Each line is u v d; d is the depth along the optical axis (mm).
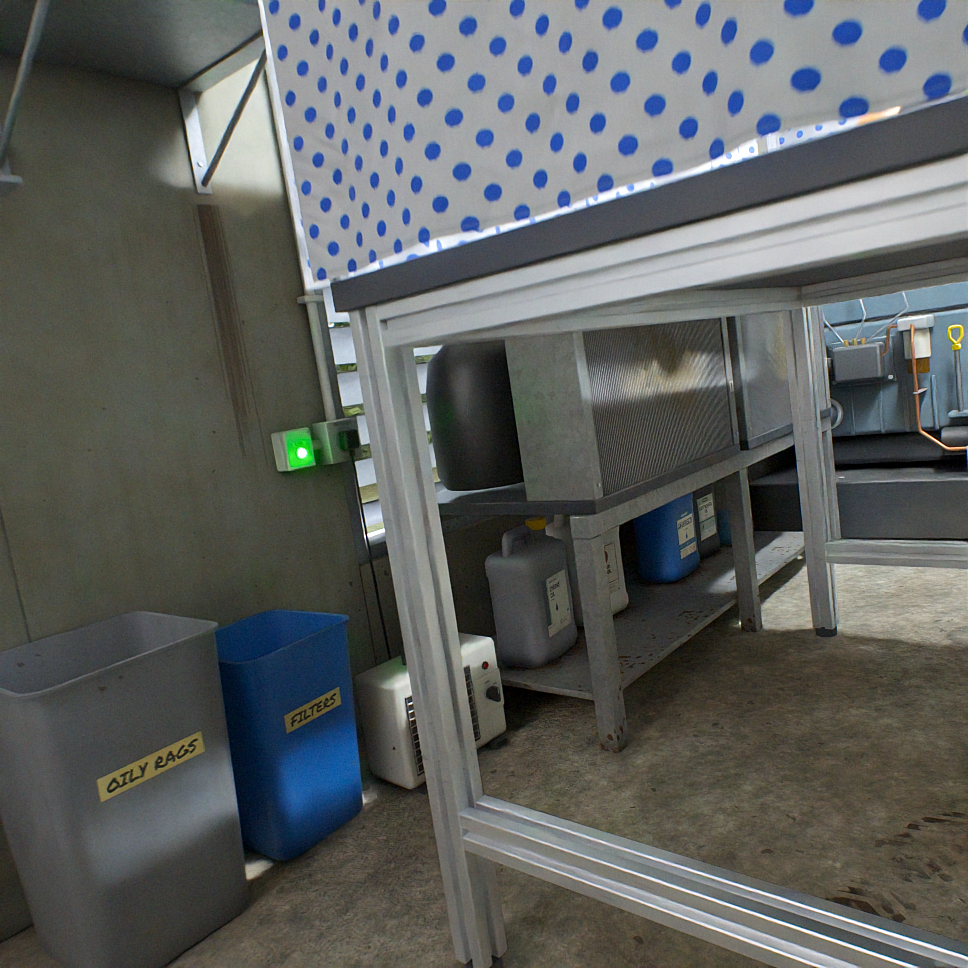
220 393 1478
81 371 1290
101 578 1305
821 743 1402
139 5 1128
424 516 906
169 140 1415
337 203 820
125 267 1349
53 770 969
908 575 2227
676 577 2153
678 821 1234
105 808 1011
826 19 495
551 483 1465
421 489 901
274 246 1576
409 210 723
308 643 1295
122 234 1347
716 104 548
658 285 638
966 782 1224
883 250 543
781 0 496
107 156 1331
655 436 1599
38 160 1249
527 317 726
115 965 1026
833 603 1876
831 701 1552
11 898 1193
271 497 1556
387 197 751
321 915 1136
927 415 2476
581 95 612
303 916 1140
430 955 1025
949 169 498
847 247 544
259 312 1546
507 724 1663
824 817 1190
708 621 1855
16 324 1219
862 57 495
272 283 1570
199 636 1100
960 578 2140
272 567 1553
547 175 656
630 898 782
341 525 1685
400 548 907
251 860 1301
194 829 1105
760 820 1206
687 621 1851
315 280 857
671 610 1946
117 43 1230
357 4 734
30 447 1229
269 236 1568
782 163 551
